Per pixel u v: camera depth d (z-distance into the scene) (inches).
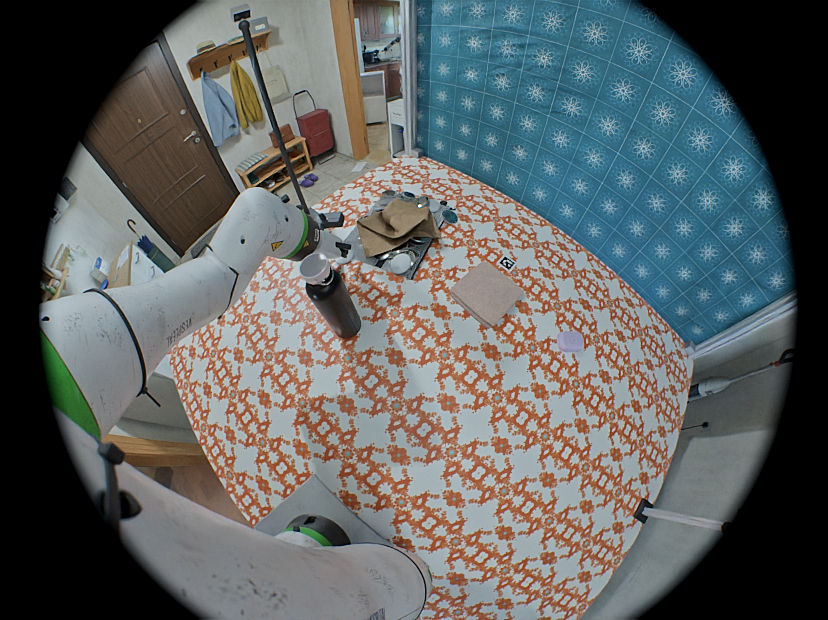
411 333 23.28
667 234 17.58
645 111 11.39
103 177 29.45
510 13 11.73
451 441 18.78
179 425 33.87
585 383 20.59
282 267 27.00
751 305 10.93
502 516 15.27
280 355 22.04
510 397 20.41
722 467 19.13
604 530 12.96
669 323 23.07
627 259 24.25
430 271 26.48
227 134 59.94
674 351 21.44
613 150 17.00
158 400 27.15
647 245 20.66
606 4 6.00
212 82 40.65
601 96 13.62
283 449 17.83
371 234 27.15
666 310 22.65
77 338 2.29
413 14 16.23
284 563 1.99
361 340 22.93
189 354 21.44
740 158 6.40
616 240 24.06
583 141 18.93
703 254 14.62
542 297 25.12
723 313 14.80
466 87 22.99
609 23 7.30
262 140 77.91
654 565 17.42
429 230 28.30
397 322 23.79
